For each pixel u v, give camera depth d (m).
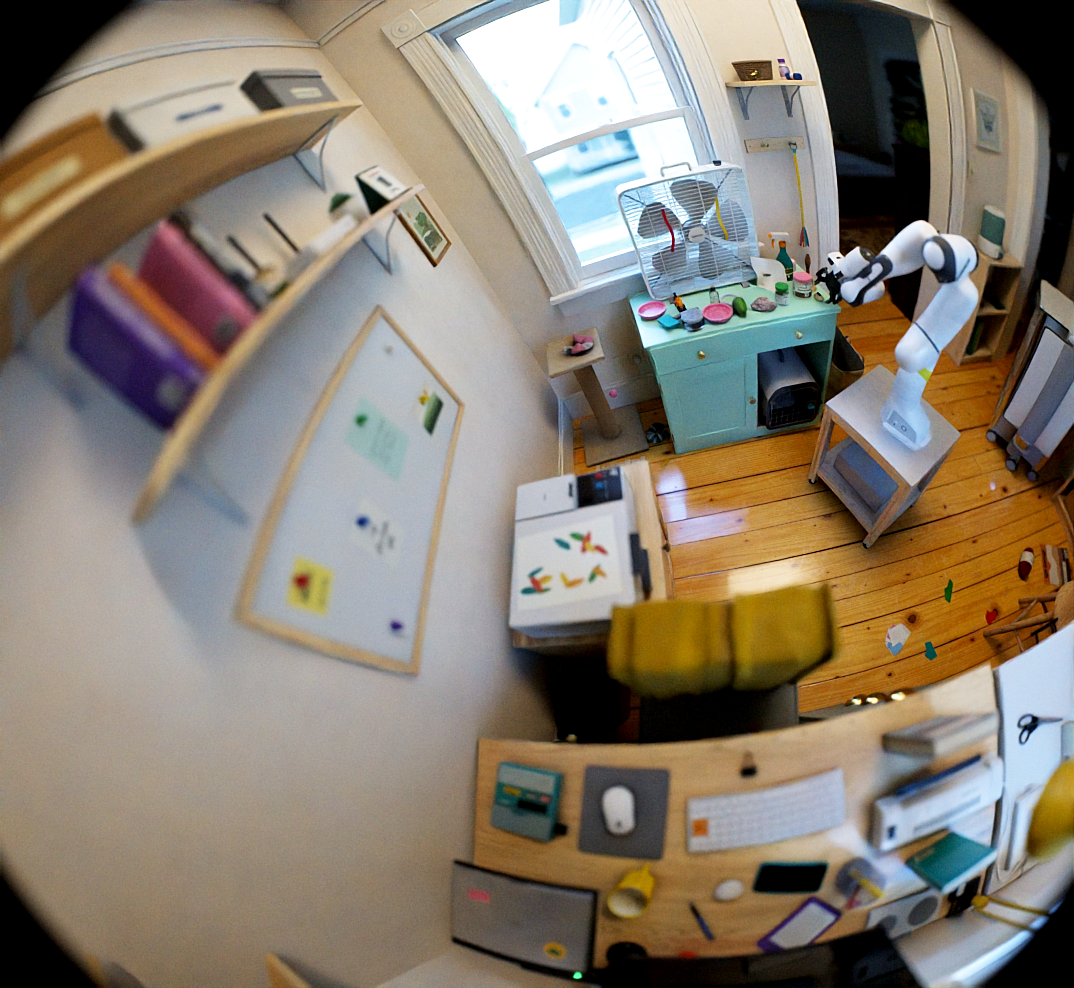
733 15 0.338
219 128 0.197
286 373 0.562
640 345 1.809
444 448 0.998
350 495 0.669
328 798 0.444
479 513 1.124
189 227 0.231
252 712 0.390
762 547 1.439
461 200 1.174
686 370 1.369
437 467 0.953
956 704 0.369
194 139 0.170
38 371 0.137
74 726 0.136
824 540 1.313
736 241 1.101
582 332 1.644
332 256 0.446
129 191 0.139
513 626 0.937
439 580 0.887
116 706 0.204
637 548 0.893
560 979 0.367
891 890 0.226
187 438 0.250
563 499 1.063
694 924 0.396
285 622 0.484
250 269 0.471
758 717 0.796
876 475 1.093
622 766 0.668
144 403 0.277
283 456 0.546
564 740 1.190
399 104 0.769
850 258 0.733
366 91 0.688
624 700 1.254
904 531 1.127
